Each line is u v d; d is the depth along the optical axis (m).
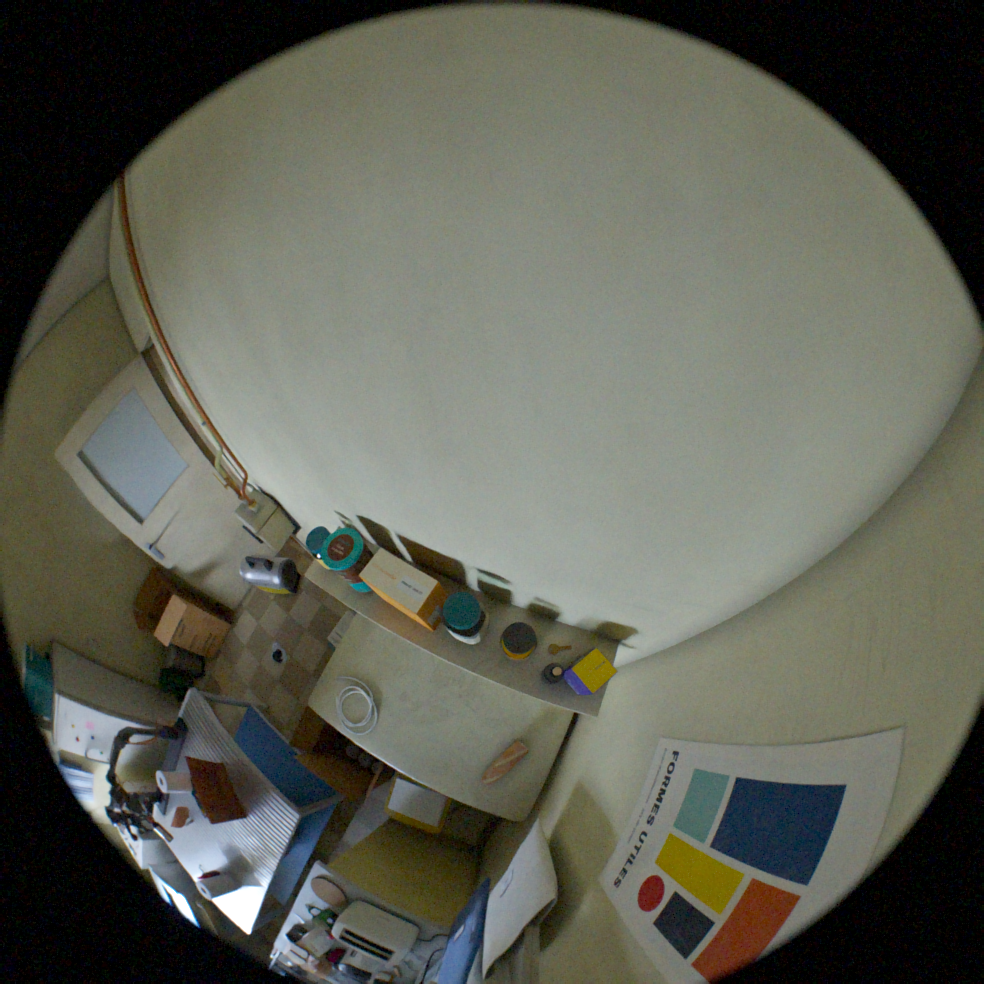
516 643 0.482
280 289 0.190
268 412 0.412
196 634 1.310
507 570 0.490
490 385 0.221
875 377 0.064
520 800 0.702
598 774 0.482
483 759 0.805
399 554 0.688
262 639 1.663
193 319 0.261
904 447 0.067
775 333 0.098
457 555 0.529
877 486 0.102
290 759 1.014
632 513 0.268
